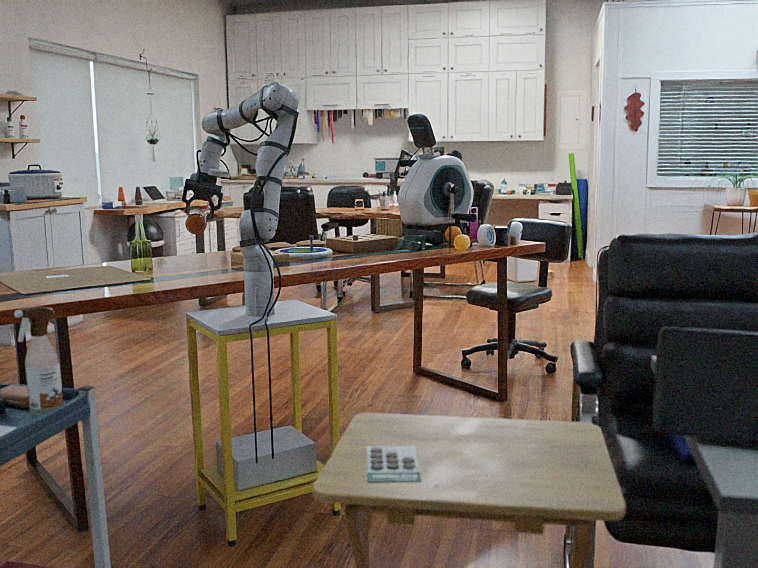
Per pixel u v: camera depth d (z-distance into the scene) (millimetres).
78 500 2321
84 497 2332
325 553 2214
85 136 6330
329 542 2278
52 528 2363
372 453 1304
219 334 2136
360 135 9022
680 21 6258
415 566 2139
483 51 8165
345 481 1204
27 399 1543
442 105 8362
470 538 2294
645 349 1940
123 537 2309
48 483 2607
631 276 1947
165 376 4032
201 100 8266
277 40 8646
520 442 1360
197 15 8095
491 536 2304
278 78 8743
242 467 2295
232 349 4592
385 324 5238
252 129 8904
